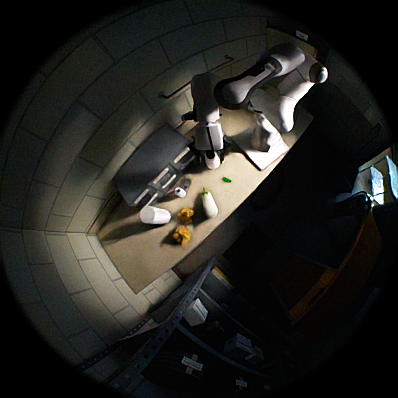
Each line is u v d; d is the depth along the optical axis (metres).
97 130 0.539
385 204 0.775
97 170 0.714
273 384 0.201
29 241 0.407
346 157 1.215
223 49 0.541
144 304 0.913
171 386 0.212
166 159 0.754
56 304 0.339
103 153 0.668
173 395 0.223
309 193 1.567
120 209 1.042
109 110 0.506
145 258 0.949
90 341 0.327
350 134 0.973
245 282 1.596
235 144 0.930
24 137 0.217
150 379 0.233
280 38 0.411
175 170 0.859
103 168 0.742
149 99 0.615
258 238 1.643
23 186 0.322
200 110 0.450
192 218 0.922
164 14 0.197
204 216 0.908
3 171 0.165
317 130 1.550
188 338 0.388
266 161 0.856
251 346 0.576
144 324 0.718
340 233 1.359
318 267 1.385
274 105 0.495
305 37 0.259
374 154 0.686
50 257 0.513
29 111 0.171
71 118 0.381
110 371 0.222
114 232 1.030
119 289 0.851
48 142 0.353
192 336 0.404
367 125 0.583
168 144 0.765
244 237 1.679
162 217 0.845
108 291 0.751
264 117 0.582
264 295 1.510
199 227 0.905
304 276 1.046
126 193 0.778
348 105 0.699
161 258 0.926
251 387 0.219
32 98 0.147
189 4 0.165
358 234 0.580
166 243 0.933
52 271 0.466
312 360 0.559
